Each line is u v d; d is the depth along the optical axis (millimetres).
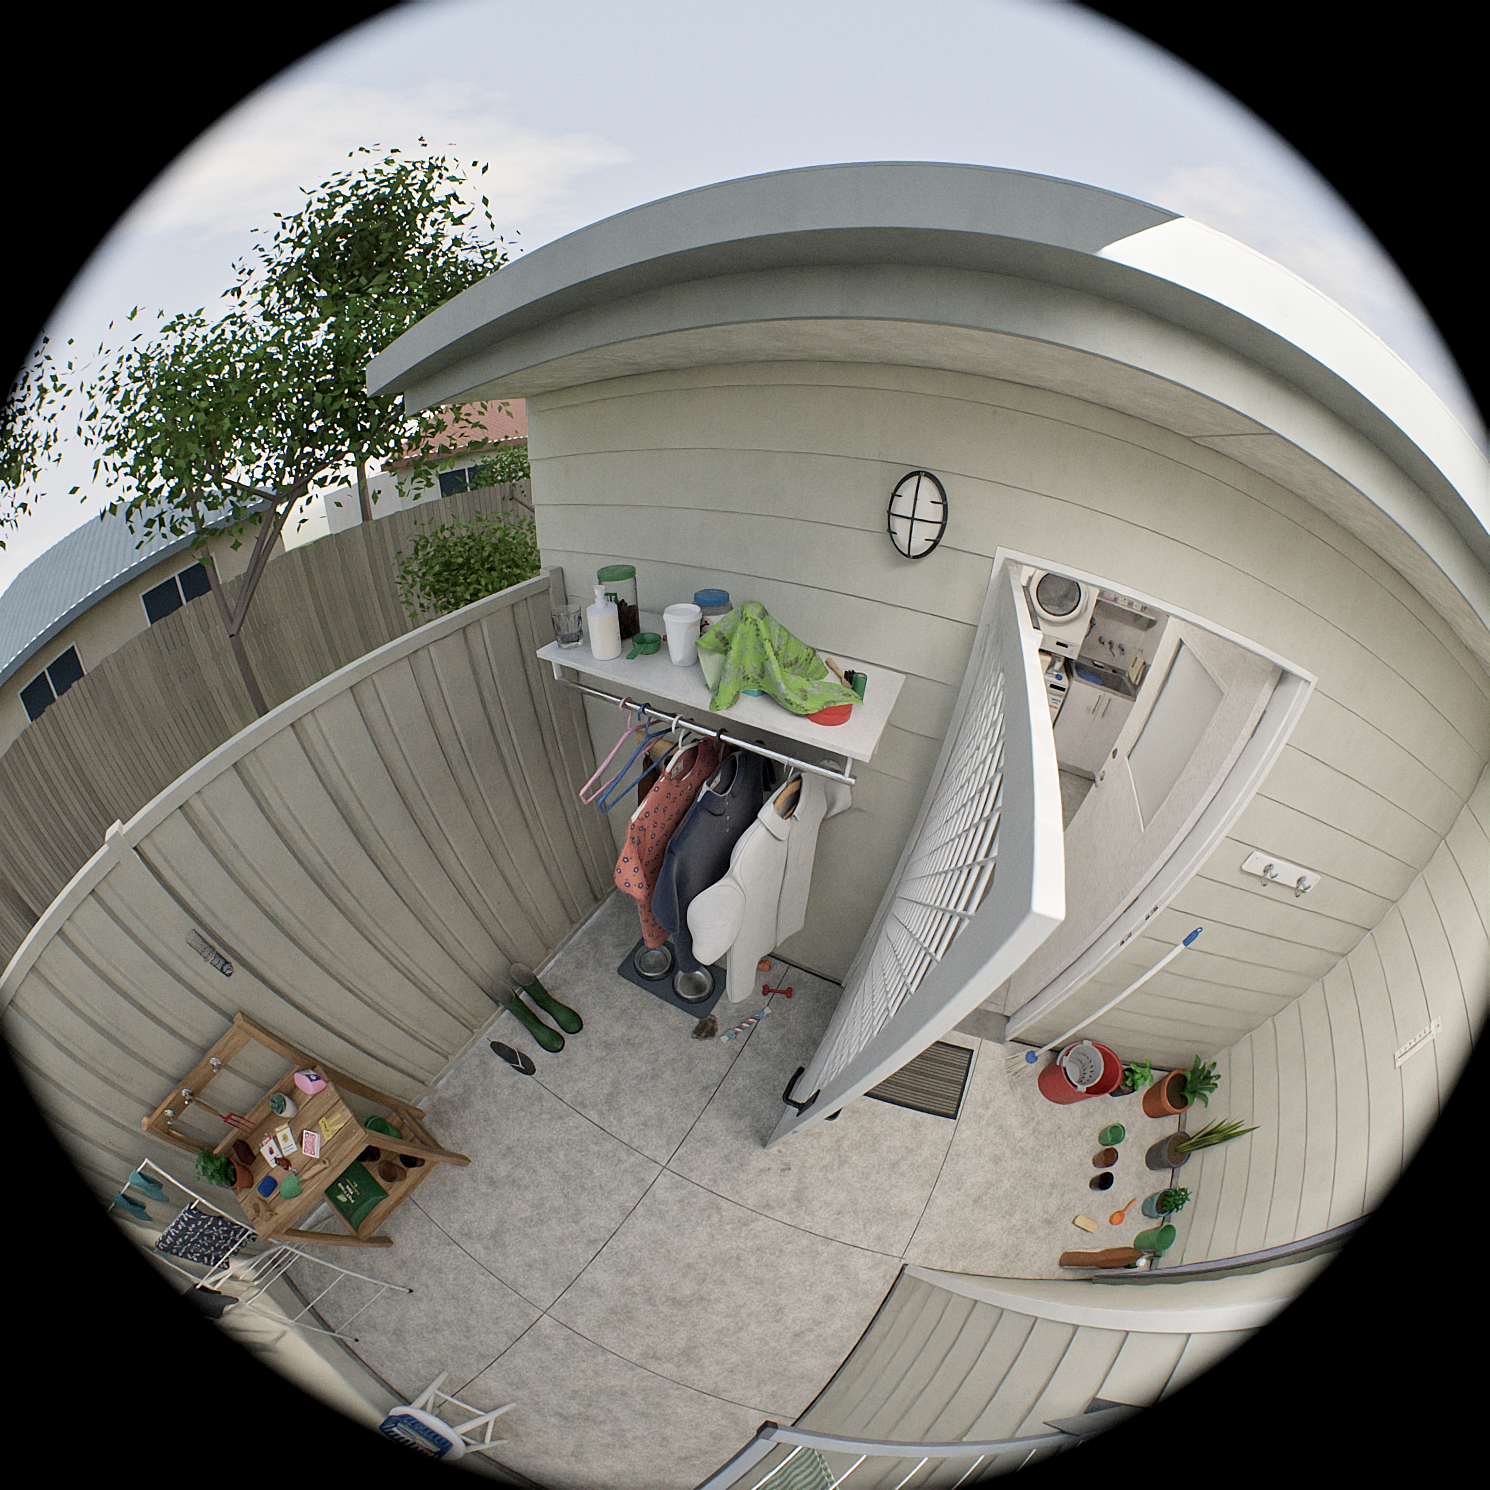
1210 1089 832
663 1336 580
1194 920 935
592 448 1174
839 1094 487
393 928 1176
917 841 1259
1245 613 576
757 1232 1034
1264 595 530
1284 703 600
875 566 1005
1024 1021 1584
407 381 726
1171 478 562
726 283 441
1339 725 470
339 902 994
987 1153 1216
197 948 513
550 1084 1528
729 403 944
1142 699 1539
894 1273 811
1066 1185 961
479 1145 1206
